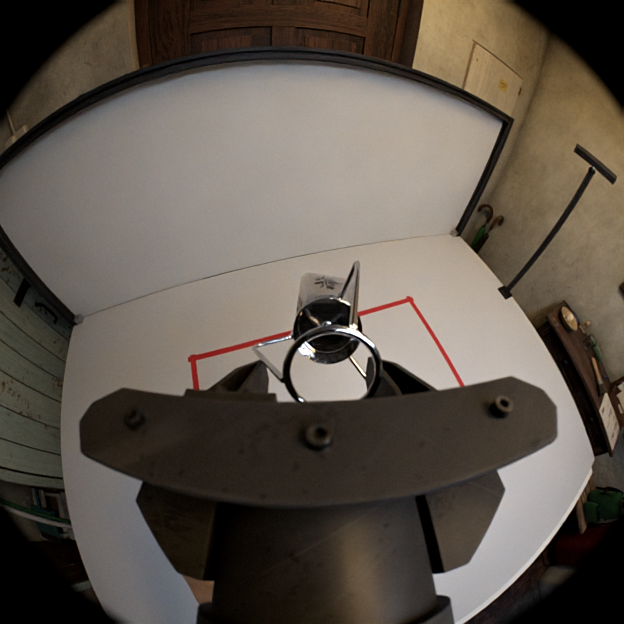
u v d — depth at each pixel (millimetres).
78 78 184
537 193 877
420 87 399
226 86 311
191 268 675
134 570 203
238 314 656
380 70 345
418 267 824
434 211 837
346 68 339
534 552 216
